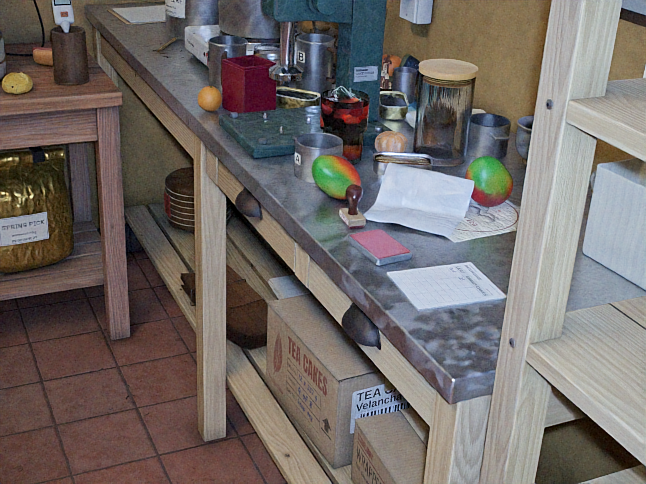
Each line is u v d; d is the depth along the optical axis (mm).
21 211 2534
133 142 2998
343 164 1504
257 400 2137
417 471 1709
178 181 2880
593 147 893
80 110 2348
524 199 936
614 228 1332
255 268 2724
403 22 2233
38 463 2166
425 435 1803
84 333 2678
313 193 1560
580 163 894
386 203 1526
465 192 1486
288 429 2046
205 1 2383
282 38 1713
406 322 1195
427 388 1203
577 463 1857
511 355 997
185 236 2886
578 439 1843
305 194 1555
